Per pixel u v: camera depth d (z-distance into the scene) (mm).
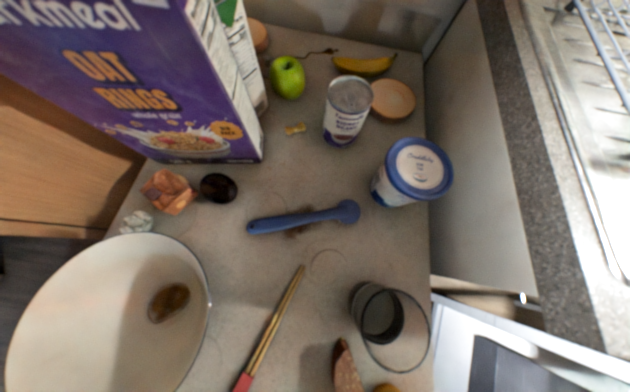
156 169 335
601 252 166
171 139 265
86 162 290
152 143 272
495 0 311
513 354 638
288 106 404
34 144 235
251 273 291
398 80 455
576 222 174
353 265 306
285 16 484
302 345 265
